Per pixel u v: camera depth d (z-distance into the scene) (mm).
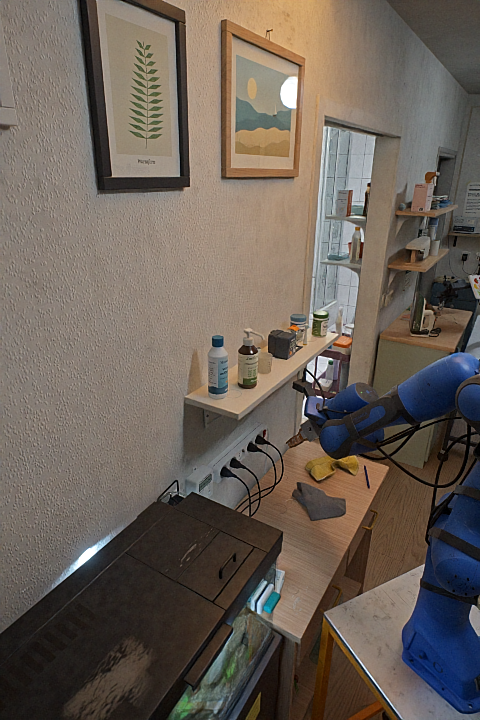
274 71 1206
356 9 1576
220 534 1000
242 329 1370
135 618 811
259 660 1089
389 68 2002
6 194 671
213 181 1091
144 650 757
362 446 1135
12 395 751
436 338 2833
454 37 2267
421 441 2976
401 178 2578
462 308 4245
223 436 1413
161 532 1004
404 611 1180
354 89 1714
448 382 927
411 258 2708
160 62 862
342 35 1525
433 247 3037
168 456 1178
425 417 997
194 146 1005
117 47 773
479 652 996
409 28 2121
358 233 5426
